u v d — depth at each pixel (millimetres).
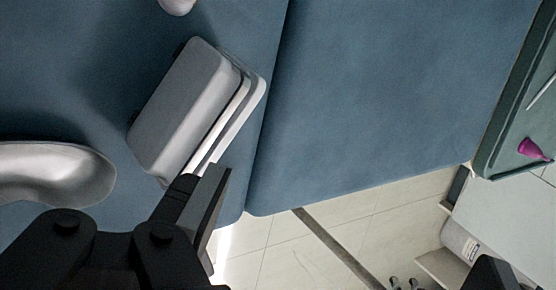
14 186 618
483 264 156
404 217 2743
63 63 598
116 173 662
